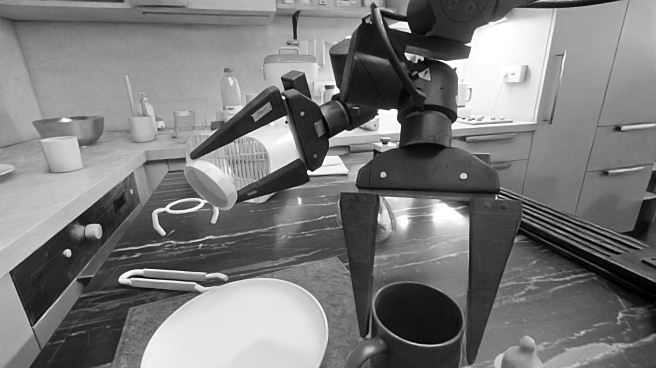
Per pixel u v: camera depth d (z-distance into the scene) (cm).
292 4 151.7
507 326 37.8
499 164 157.1
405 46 27.9
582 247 49.2
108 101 159.3
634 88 169.9
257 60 172.0
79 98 155.7
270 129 83.6
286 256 54.2
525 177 168.4
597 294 43.0
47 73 149.4
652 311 39.6
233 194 36.9
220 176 35.4
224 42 165.2
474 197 26.4
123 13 132.8
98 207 78.4
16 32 141.9
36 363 34.3
